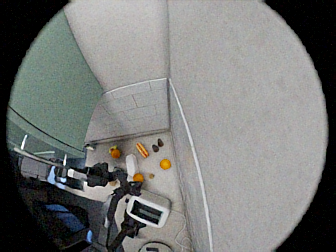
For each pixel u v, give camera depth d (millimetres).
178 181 588
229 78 56
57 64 71
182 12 63
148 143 750
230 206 63
